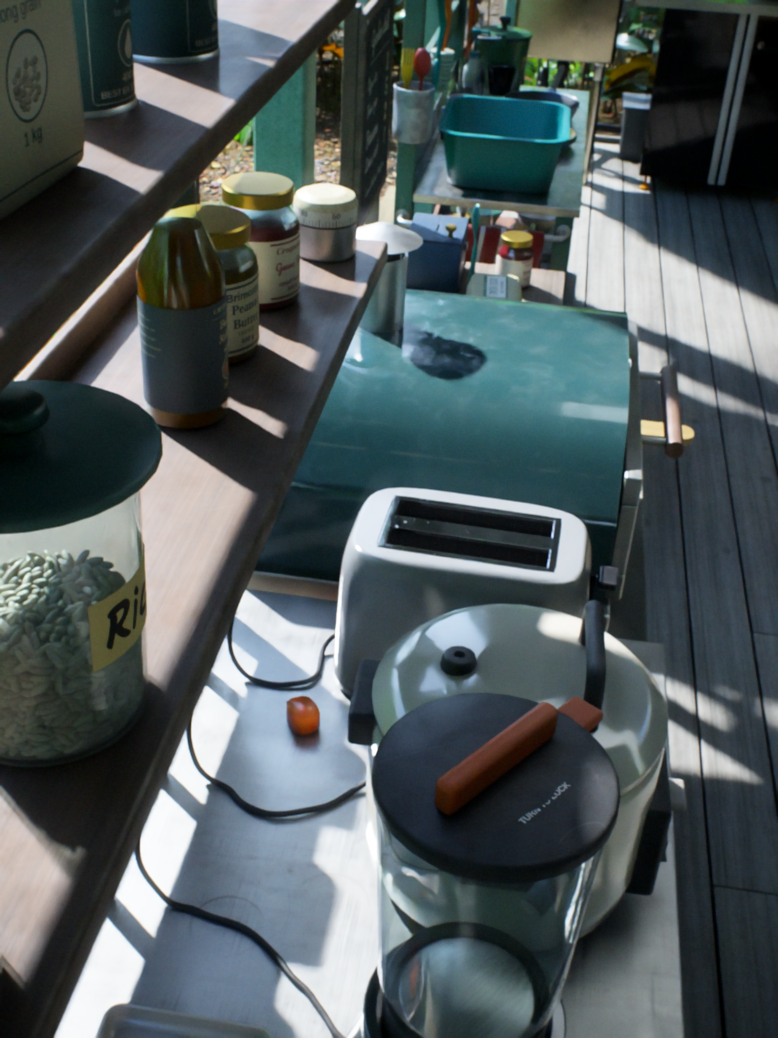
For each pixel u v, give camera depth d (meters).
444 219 2.525
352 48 2.060
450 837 0.679
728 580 3.150
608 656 1.079
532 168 2.905
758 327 4.496
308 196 1.168
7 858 0.567
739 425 3.855
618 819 1.002
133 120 0.723
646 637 1.637
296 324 1.070
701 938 2.214
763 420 3.891
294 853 1.171
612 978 1.071
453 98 3.132
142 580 0.610
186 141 0.694
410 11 2.707
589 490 1.435
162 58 0.836
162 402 0.891
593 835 0.686
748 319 4.553
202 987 1.044
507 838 0.680
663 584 3.121
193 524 0.803
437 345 1.564
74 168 0.645
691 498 3.476
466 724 0.754
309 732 1.303
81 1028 1.007
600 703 0.984
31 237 0.561
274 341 1.040
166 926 1.094
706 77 5.405
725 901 2.286
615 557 1.487
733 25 5.276
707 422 3.861
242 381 0.976
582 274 4.845
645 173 5.667
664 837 1.068
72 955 0.526
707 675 2.829
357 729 1.055
